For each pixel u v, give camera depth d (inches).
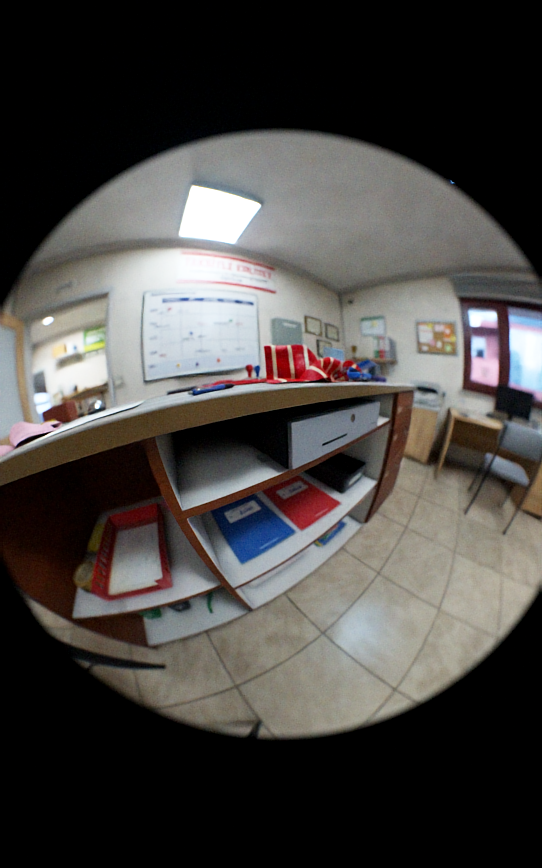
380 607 15.66
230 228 27.14
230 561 16.33
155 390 47.11
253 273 52.00
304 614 17.95
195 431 23.27
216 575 10.86
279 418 11.85
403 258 33.46
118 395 38.60
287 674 6.90
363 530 35.90
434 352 52.73
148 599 7.59
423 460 60.00
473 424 42.27
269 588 21.89
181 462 13.97
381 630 11.20
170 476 8.27
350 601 18.85
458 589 10.36
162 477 7.09
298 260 53.39
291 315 70.68
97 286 18.50
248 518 23.76
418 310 50.59
